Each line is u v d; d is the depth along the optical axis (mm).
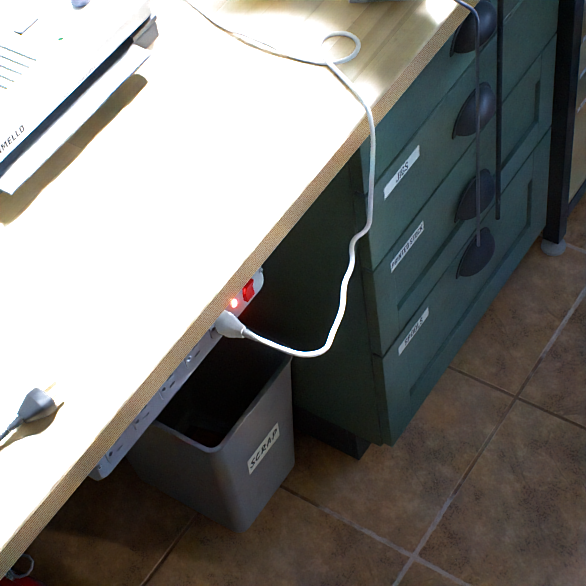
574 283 2245
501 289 2256
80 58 1363
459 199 1821
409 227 1680
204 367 2048
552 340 2176
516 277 2268
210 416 2153
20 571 2026
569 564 1919
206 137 1362
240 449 1838
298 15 1469
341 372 1876
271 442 1935
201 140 1360
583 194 2275
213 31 1469
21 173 1320
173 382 1268
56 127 1357
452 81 1614
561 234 2254
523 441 2059
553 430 2065
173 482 1995
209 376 2059
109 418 1152
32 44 1380
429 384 2002
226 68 1427
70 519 2072
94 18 1395
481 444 2065
